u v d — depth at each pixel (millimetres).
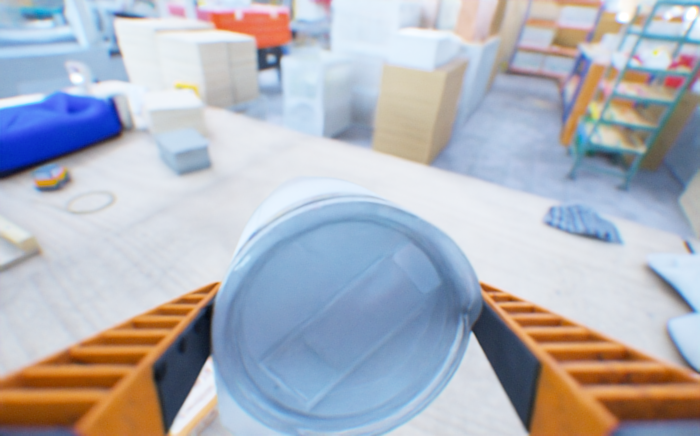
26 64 2183
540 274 737
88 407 67
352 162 1150
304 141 1276
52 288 609
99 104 1103
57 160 1011
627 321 642
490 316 106
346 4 3184
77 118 1028
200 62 1481
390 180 1059
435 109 2556
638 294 706
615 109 3044
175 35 1540
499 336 99
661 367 76
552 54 7502
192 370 98
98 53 2520
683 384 74
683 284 683
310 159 1146
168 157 997
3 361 491
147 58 1626
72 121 1013
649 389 69
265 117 1947
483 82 4591
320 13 9400
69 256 679
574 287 710
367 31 3218
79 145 1044
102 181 930
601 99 3336
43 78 2281
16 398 67
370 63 3350
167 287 630
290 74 3004
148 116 1146
